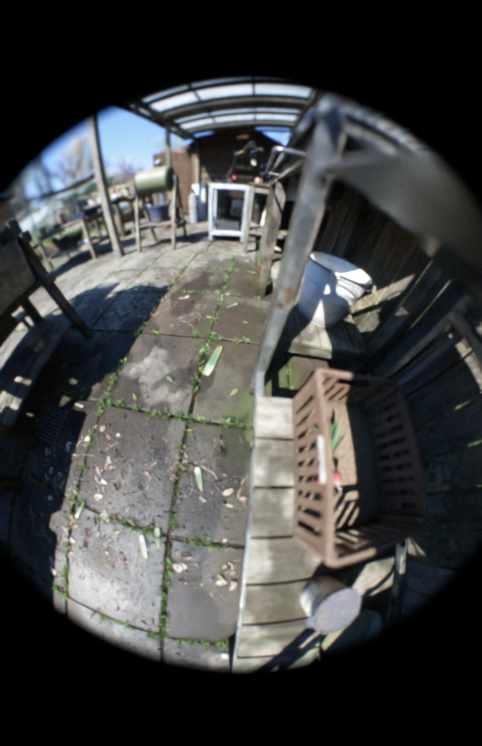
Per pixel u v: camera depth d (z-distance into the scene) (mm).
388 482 373
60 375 690
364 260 749
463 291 152
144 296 1101
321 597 162
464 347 267
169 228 2500
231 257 1616
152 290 1140
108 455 533
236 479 555
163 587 299
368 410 491
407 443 310
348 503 341
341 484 372
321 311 616
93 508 411
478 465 170
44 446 477
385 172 56
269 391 767
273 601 201
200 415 676
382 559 237
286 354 889
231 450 613
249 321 1018
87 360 759
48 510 336
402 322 454
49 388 637
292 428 464
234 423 673
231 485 542
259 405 495
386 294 619
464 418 251
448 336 324
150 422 634
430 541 205
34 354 559
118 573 290
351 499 347
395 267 533
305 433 450
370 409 482
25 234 267
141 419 635
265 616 174
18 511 270
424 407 410
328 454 269
